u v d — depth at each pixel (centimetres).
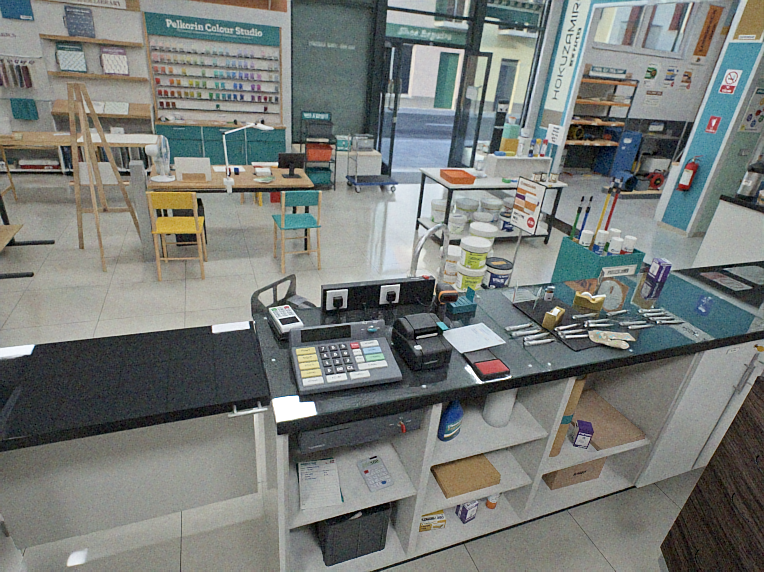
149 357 148.2
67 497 177.1
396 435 188.8
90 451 171.5
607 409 238.1
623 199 831.7
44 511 176.3
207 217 558.7
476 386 150.1
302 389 136.2
